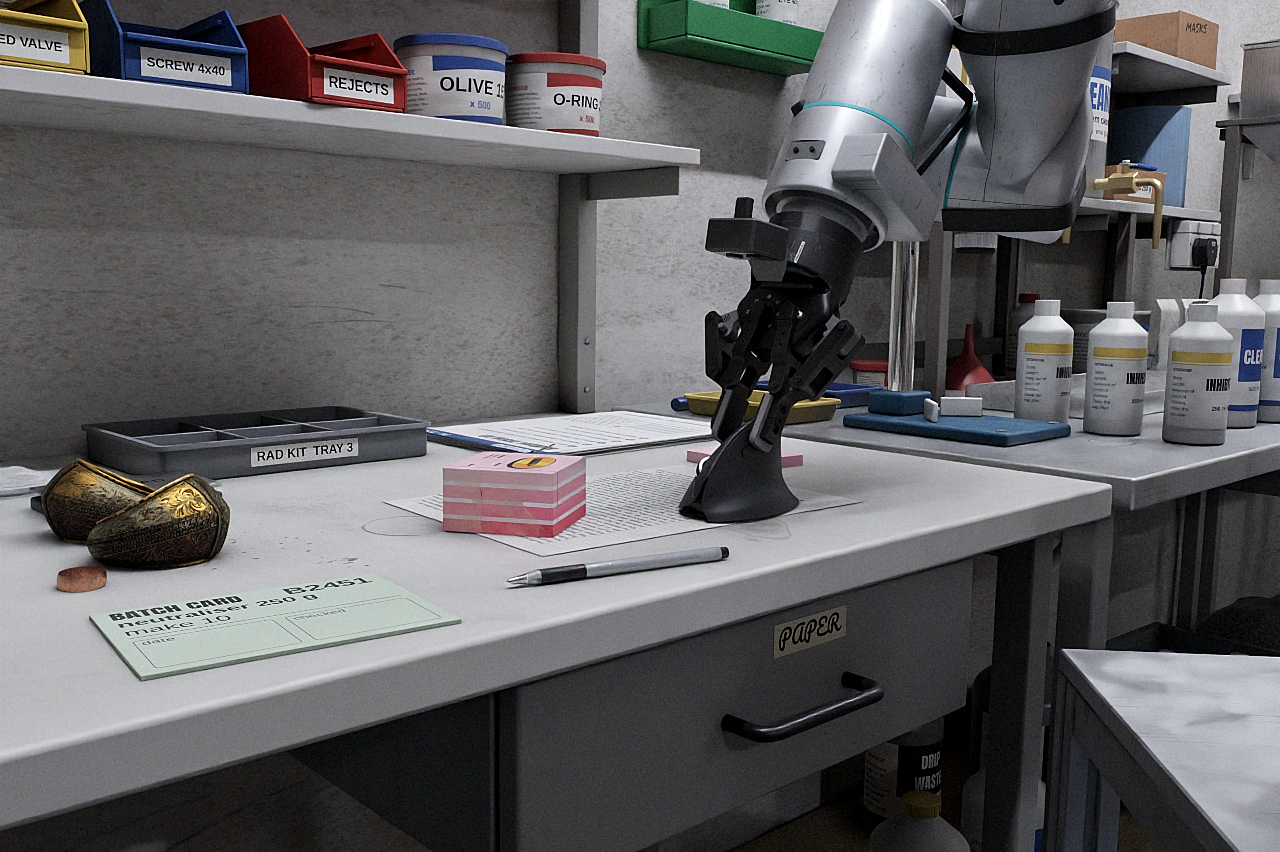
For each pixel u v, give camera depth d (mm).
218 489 902
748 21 1500
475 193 1344
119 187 1076
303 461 994
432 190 1304
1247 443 1246
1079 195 938
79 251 1059
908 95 859
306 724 486
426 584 635
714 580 654
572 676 623
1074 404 1450
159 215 1104
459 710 638
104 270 1075
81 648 520
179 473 879
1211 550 2871
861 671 807
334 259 1232
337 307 1240
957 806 1910
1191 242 2152
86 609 579
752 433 820
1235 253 2891
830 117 850
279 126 984
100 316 1077
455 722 642
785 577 694
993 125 897
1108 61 1797
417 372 1316
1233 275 2898
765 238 796
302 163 1196
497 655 551
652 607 619
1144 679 813
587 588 631
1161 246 2599
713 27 1458
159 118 943
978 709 1817
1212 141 2725
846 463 1073
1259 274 3014
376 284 1269
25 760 412
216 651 511
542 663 571
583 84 1215
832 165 837
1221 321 1359
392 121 1017
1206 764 670
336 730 496
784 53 1553
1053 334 1339
